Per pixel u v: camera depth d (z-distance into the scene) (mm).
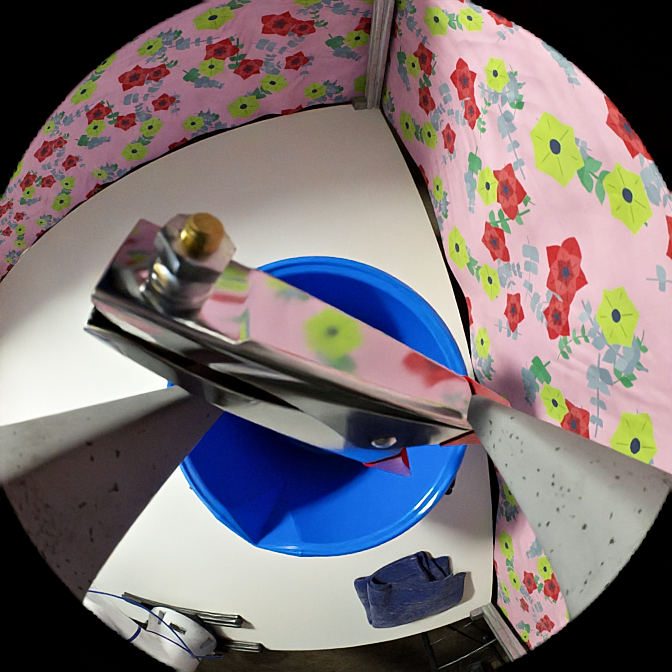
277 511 286
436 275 516
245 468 318
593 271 194
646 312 132
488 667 939
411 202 528
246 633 450
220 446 299
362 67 444
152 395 69
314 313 77
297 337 68
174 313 50
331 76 461
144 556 469
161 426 60
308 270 247
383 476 330
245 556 474
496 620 377
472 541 474
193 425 76
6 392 498
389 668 1086
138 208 533
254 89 456
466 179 367
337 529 253
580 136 137
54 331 512
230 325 58
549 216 234
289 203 528
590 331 209
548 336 280
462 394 114
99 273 522
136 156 511
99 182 530
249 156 539
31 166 271
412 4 198
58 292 520
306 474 392
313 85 485
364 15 280
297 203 528
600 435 212
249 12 228
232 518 231
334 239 522
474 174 340
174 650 270
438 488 231
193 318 53
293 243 521
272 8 227
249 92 458
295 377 67
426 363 105
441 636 1121
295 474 382
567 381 259
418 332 270
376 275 244
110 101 297
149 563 467
